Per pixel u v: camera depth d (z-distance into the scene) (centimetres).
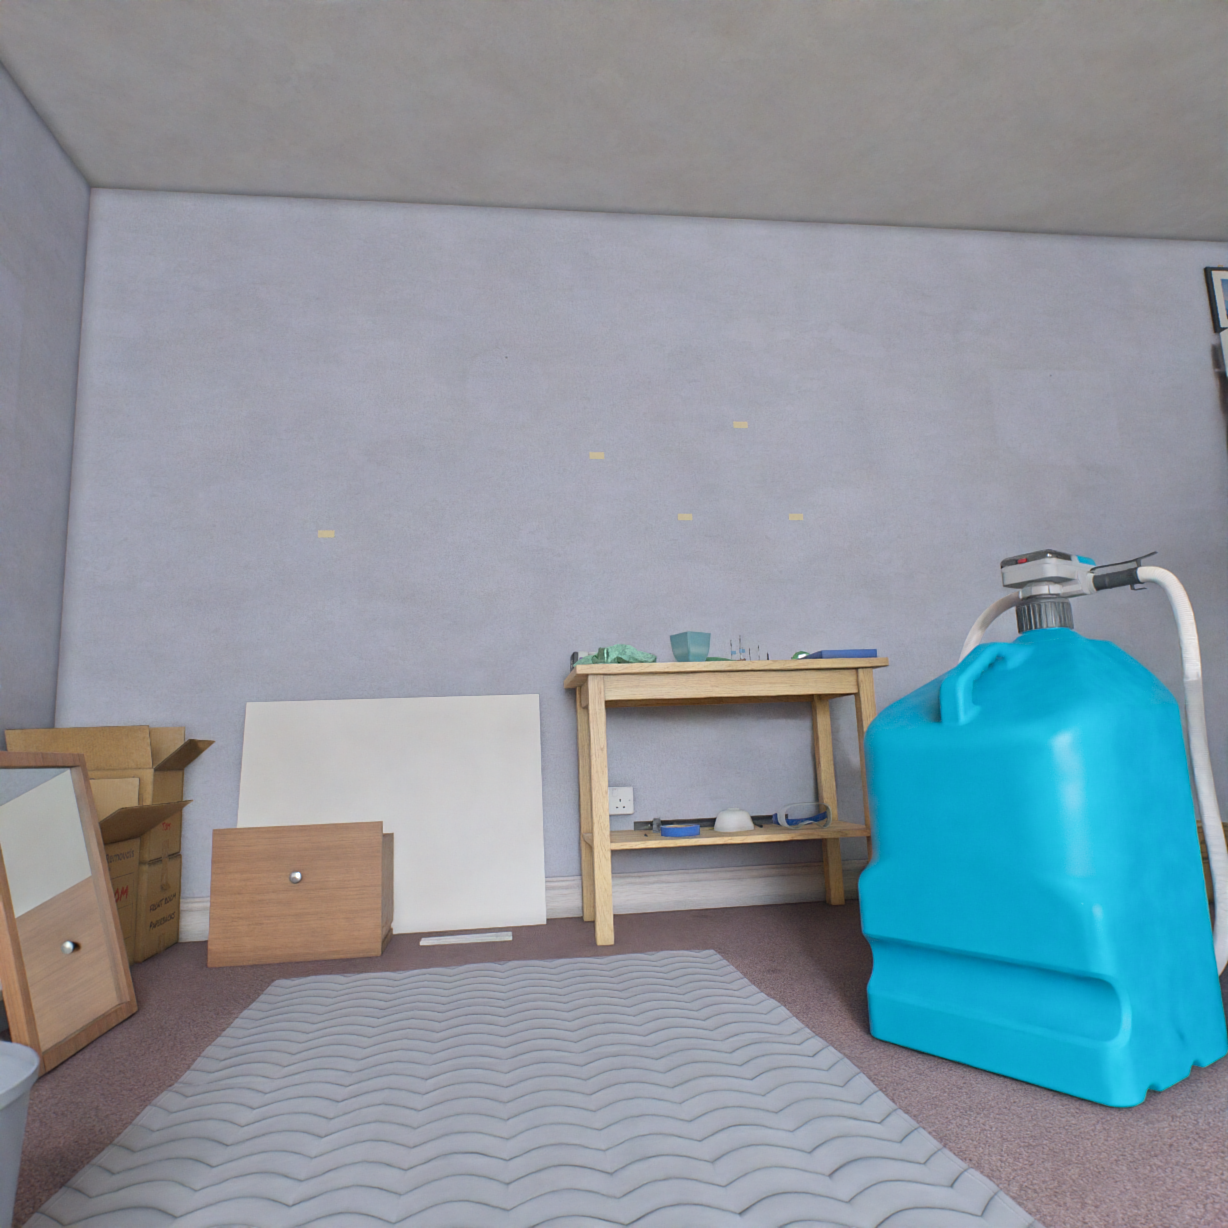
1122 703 128.5
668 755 282.9
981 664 141.6
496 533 287.8
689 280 313.1
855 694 250.2
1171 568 319.3
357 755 267.2
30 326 250.1
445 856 261.0
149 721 263.7
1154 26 240.8
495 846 263.7
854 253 324.0
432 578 282.5
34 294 252.6
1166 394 331.7
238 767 264.8
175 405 280.9
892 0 229.1
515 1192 97.2
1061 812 122.0
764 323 314.1
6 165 239.0
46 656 256.0
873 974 147.4
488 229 306.0
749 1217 90.0
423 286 299.2
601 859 229.5
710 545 297.1
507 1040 150.6
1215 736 310.1
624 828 277.1
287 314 291.0
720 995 173.6
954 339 323.5
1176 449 328.2
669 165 289.6
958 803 133.3
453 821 264.5
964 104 267.3
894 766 143.3
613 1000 172.9
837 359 315.6
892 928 141.7
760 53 244.7
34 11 222.4
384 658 276.1
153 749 258.9
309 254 295.6
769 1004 164.5
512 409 295.9
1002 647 146.0
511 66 245.9
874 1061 134.3
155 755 258.7
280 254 294.3
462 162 284.3
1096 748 122.9
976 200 314.6
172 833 249.6
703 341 309.7
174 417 280.2
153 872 234.3
